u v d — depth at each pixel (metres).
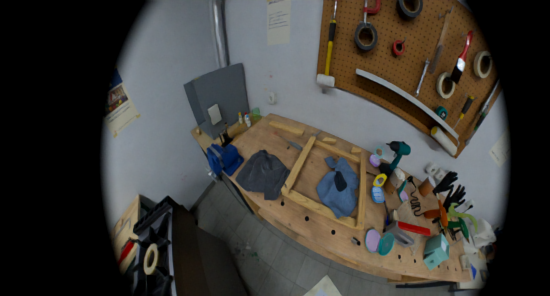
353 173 0.535
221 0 0.347
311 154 0.629
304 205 0.424
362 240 0.348
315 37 0.458
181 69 0.498
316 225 0.388
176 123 0.632
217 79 0.577
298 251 1.015
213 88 0.576
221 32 0.527
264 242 1.029
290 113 0.852
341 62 0.473
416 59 0.259
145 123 0.303
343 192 0.459
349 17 0.314
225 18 0.489
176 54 0.386
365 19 0.279
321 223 0.393
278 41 0.540
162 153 0.530
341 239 0.355
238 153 0.544
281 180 0.450
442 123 0.259
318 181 0.517
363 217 0.375
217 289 0.354
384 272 0.657
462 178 0.300
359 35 0.348
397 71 0.349
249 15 0.455
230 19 0.492
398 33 0.247
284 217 0.397
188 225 0.417
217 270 0.471
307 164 0.579
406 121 0.460
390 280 0.698
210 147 0.423
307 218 0.403
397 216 0.364
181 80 0.543
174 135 0.639
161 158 0.524
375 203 0.452
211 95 0.582
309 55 0.536
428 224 0.344
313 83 0.635
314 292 0.751
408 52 0.267
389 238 0.298
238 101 0.859
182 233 0.331
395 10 0.192
